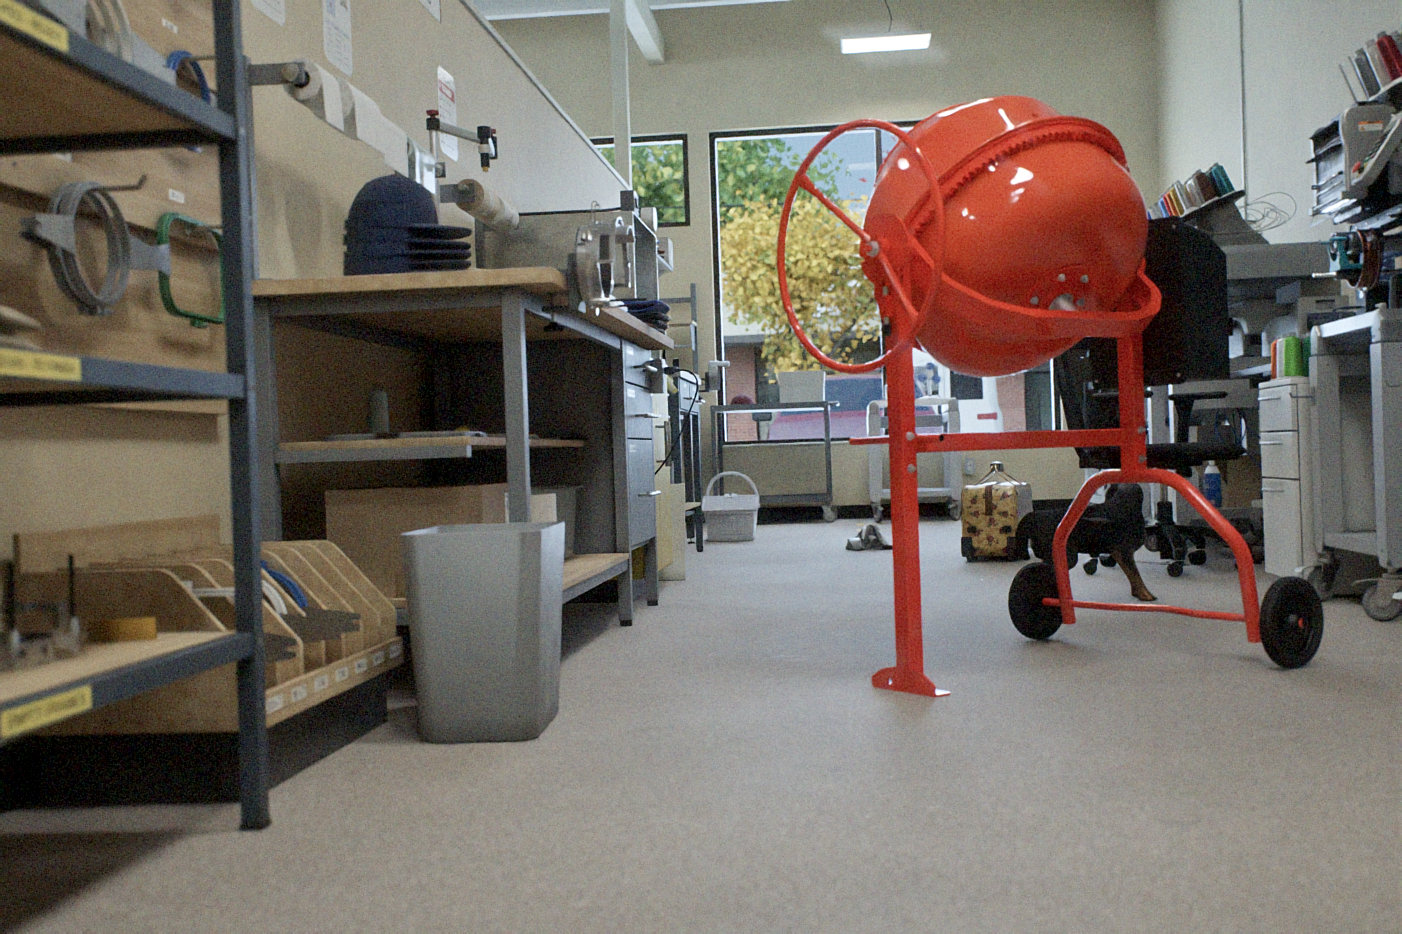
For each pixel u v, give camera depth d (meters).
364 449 3.117
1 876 1.903
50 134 2.103
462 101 5.121
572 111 11.088
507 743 2.663
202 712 2.250
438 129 4.360
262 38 3.377
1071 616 3.738
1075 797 2.120
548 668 2.800
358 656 2.685
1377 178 4.189
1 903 1.783
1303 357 4.706
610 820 2.073
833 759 2.431
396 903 1.718
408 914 1.675
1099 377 3.600
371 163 4.116
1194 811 2.022
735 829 2.000
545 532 2.721
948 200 3.090
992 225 3.032
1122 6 10.667
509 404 3.075
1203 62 9.270
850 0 10.869
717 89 10.974
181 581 2.357
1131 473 3.484
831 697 3.039
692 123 10.995
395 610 2.947
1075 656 3.511
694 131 10.994
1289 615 3.220
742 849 1.899
